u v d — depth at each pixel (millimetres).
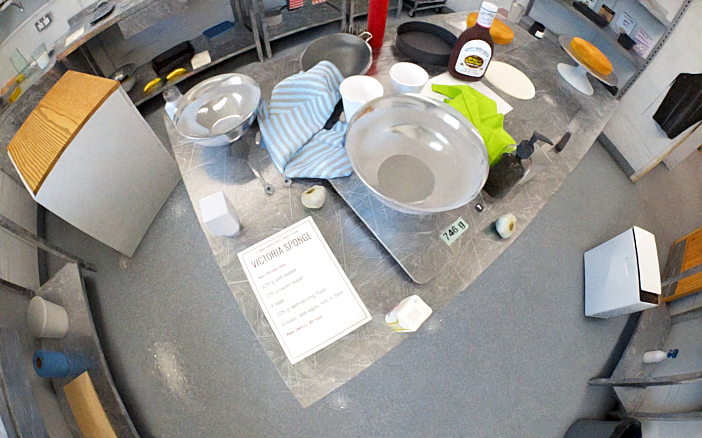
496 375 1145
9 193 950
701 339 653
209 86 555
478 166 433
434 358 1190
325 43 666
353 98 600
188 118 539
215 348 1147
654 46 1051
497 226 495
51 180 689
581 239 1509
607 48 1455
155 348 1102
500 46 823
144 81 1702
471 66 664
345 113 588
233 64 2067
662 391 711
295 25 2036
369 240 494
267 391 1081
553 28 1797
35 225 1185
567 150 638
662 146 1378
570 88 793
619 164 1875
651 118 1382
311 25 2055
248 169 547
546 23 1825
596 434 742
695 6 519
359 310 438
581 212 1605
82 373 803
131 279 1245
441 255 459
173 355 1101
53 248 886
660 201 1748
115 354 1043
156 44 1789
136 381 1001
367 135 493
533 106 706
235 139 534
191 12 1777
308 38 2266
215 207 402
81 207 884
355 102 519
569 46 732
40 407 541
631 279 976
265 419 1017
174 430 920
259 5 1638
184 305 1223
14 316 688
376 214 487
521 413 1042
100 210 1004
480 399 1091
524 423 1013
